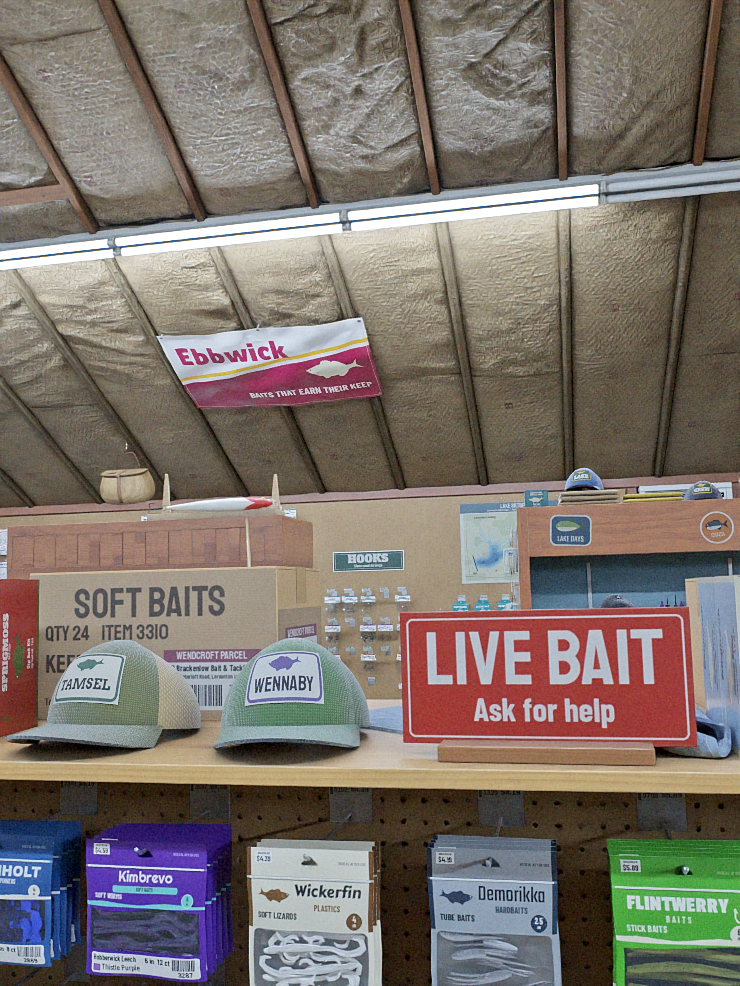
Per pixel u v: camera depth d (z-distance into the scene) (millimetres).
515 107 3822
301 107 3907
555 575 4164
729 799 980
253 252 4614
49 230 4590
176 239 4524
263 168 4172
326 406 5683
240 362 5278
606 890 997
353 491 6481
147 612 1201
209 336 5116
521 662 875
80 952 1113
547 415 5611
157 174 4261
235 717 951
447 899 868
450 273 4626
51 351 5403
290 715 926
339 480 6365
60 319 5150
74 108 3974
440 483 6342
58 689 1002
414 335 5057
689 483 6019
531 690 870
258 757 901
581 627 865
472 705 882
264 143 4058
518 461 6037
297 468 6290
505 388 5412
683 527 3643
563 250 4445
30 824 1009
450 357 5206
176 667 1185
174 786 1111
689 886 822
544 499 3895
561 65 3627
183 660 1184
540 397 5466
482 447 5940
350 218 4277
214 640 1178
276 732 882
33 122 4040
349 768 840
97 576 1221
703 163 3982
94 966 923
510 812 1025
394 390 5506
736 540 3596
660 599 4058
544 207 4145
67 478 6631
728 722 891
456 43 3601
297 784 849
